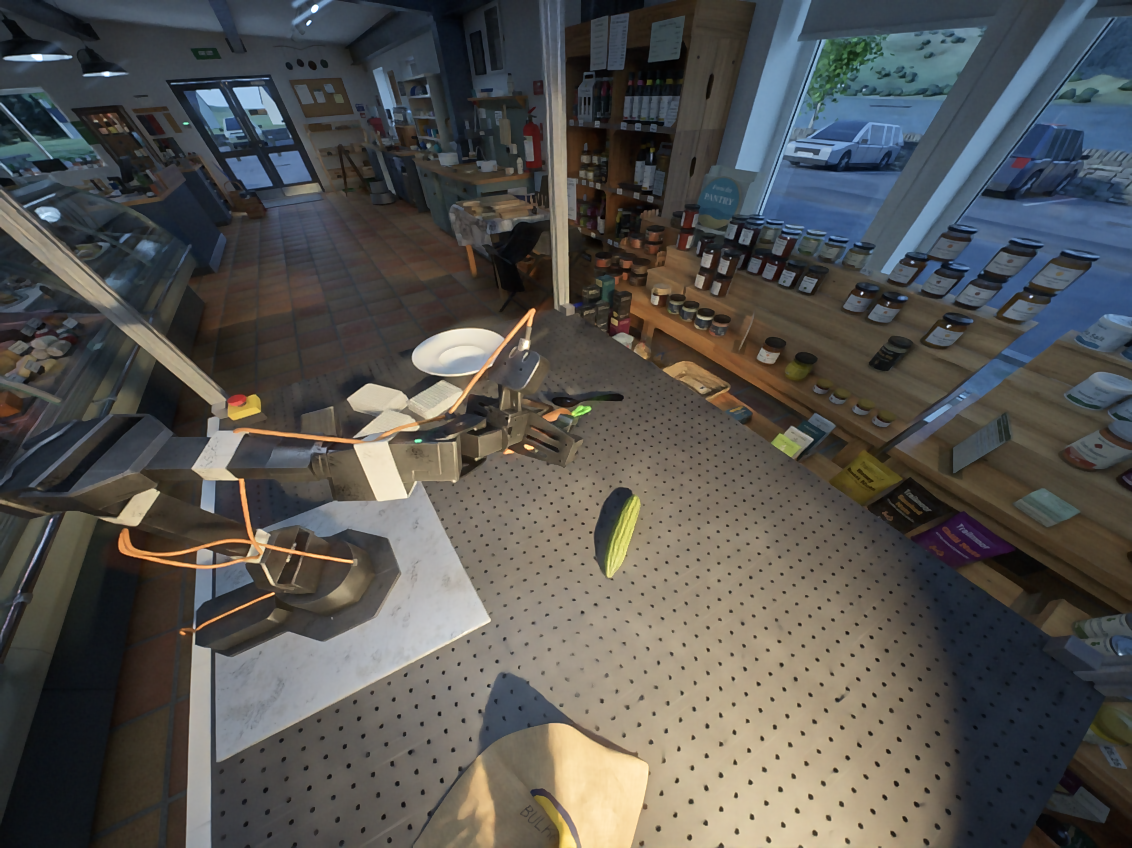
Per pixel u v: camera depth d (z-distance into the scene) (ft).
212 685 1.654
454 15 9.757
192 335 9.431
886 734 1.468
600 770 1.298
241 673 1.667
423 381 3.400
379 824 1.312
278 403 3.225
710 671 1.676
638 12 4.833
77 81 16.306
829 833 1.262
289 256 14.322
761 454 2.657
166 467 0.913
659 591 1.964
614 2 5.309
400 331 9.399
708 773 1.405
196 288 12.240
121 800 3.089
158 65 17.160
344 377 3.486
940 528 2.851
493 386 3.316
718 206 4.673
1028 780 1.333
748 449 2.696
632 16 4.932
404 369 3.553
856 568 2.012
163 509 1.205
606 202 7.363
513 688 1.647
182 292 8.639
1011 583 2.794
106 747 3.373
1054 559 2.593
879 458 5.943
